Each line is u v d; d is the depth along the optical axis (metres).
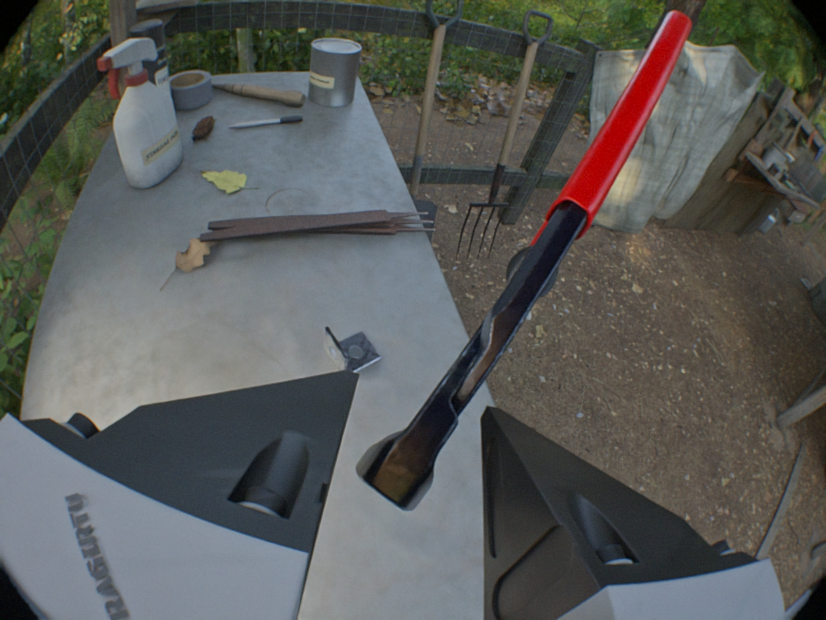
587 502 0.059
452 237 1.846
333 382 0.086
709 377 1.718
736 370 1.809
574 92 1.367
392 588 0.287
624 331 1.752
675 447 1.423
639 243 2.251
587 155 0.096
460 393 0.090
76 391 0.308
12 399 0.727
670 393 1.589
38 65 1.946
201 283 0.421
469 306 1.619
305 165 0.587
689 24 0.101
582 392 1.490
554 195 2.311
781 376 1.908
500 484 0.078
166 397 0.336
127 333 0.361
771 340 2.101
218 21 0.822
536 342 1.587
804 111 3.569
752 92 1.453
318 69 0.655
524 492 0.065
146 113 0.408
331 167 0.597
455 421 0.080
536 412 1.393
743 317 2.140
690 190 1.999
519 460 0.071
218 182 0.521
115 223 0.440
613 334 1.722
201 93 0.624
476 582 0.303
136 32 0.430
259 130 0.624
